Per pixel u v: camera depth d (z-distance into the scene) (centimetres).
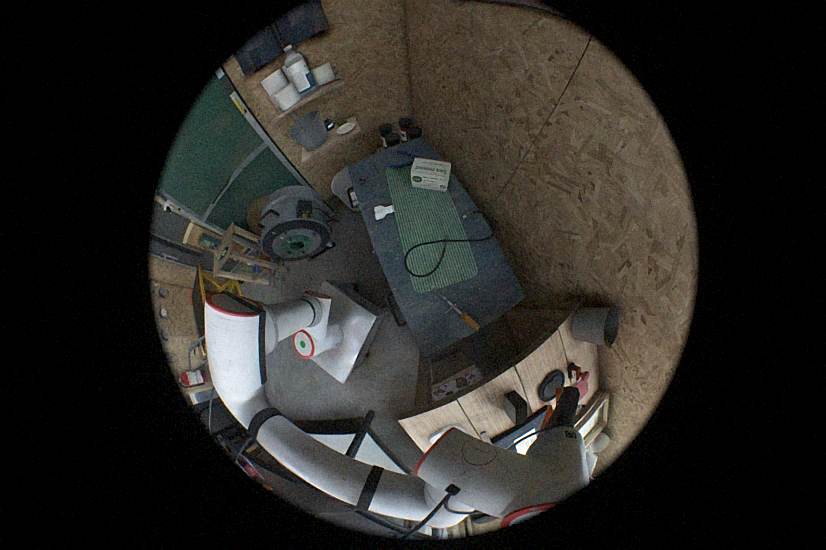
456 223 55.8
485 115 39.7
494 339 98.0
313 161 84.3
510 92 25.6
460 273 51.7
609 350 22.4
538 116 24.0
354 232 117.6
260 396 11.2
